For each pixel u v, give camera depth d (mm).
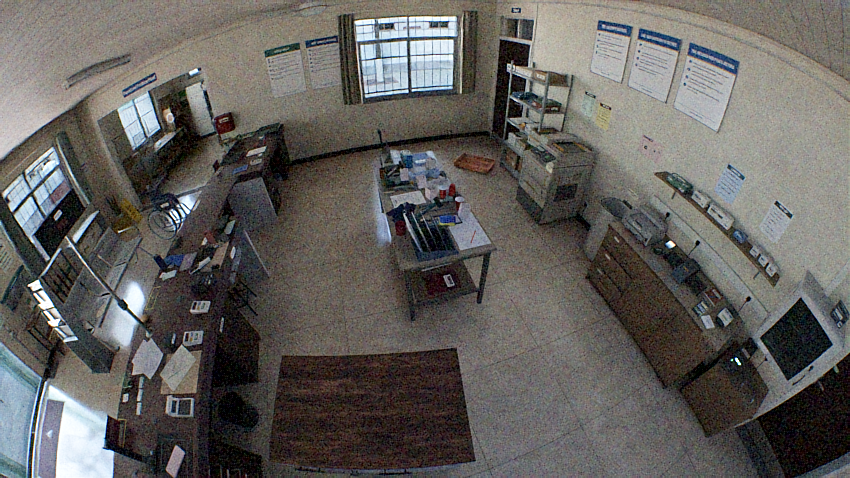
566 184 3154
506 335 2447
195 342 1327
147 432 832
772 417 1076
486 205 3886
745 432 1319
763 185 1222
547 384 2085
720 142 1523
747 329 1451
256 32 3111
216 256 1926
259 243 3294
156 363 1175
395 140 5268
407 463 994
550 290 2814
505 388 2081
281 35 3314
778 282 1164
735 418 1184
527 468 1591
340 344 2351
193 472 778
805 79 601
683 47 1518
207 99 6176
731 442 1312
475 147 5296
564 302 2697
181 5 1045
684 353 1675
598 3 2153
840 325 500
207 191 2716
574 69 2938
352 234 3429
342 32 3516
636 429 1686
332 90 4247
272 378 2043
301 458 958
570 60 2942
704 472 1215
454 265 2731
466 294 2541
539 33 3276
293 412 1120
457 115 5295
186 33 2144
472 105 5235
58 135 1607
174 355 1250
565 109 3291
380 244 3302
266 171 3336
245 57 3302
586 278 2918
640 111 2257
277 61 3566
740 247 1383
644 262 2047
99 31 529
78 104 1930
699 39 1334
